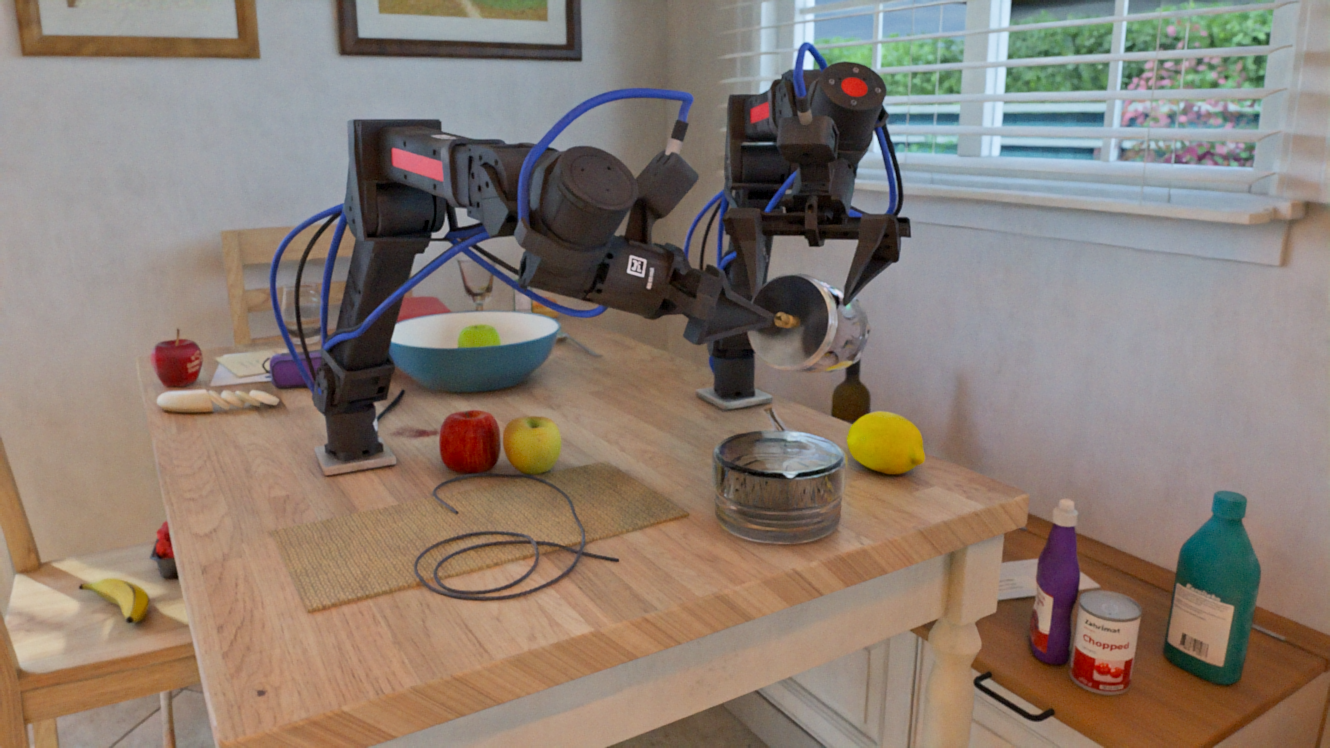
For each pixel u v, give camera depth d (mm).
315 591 828
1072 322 1602
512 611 801
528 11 2341
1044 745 1232
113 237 1976
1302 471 1306
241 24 2004
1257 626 1317
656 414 1344
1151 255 1461
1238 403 1373
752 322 764
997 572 1078
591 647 770
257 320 2170
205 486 1079
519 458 1085
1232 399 1380
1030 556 1556
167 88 1969
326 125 2157
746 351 1375
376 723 681
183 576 861
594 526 964
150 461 2111
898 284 1947
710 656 897
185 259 2061
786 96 918
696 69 2468
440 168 802
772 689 1766
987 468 1808
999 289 1726
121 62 1913
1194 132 1287
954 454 1877
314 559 890
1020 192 1558
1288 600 1345
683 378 1533
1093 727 1111
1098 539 1614
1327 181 1206
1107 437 1573
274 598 822
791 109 903
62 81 1865
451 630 771
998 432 1773
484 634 765
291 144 2126
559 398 1424
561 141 2474
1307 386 1285
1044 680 1206
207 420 1322
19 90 1830
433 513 996
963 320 1810
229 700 673
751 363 1378
